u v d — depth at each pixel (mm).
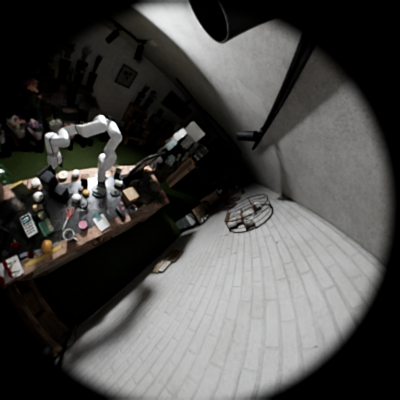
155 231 2015
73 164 1098
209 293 477
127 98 1557
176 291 628
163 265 1139
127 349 182
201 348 172
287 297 196
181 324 326
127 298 740
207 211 2652
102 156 606
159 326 341
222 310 325
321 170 225
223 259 733
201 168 6846
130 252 1426
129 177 1095
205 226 1926
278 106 231
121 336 271
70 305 398
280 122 325
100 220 660
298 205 599
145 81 1341
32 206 228
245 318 230
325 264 160
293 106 175
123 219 834
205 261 851
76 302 475
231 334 191
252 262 515
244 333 172
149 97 1827
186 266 943
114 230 905
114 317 466
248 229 900
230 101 640
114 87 1082
